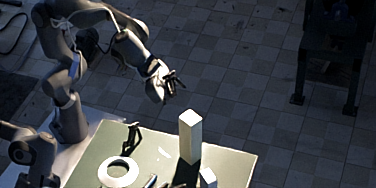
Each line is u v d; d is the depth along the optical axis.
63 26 5.106
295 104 4.259
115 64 4.726
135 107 4.399
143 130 3.043
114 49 2.667
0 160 4.195
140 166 2.894
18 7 5.350
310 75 4.207
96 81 4.621
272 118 4.198
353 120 4.114
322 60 4.293
